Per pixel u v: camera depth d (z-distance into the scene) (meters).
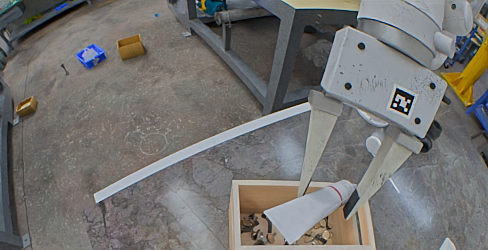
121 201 0.567
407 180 0.504
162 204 0.554
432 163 0.504
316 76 1.622
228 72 1.696
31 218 1.607
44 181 1.659
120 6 2.193
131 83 1.772
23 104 1.843
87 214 0.571
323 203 0.224
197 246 0.527
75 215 1.564
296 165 0.541
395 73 0.111
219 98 1.642
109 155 1.631
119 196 0.570
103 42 1.989
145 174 0.578
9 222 1.474
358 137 0.541
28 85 1.995
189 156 0.573
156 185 0.566
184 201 0.550
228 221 0.531
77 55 1.882
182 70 1.746
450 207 0.473
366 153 0.530
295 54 0.966
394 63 0.106
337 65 0.129
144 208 0.557
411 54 0.088
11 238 1.444
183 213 0.545
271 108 1.390
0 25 1.805
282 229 0.220
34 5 2.102
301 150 0.548
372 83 0.126
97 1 2.344
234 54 1.506
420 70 0.097
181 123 1.623
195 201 0.547
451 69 1.582
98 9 2.255
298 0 0.696
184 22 1.793
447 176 0.491
